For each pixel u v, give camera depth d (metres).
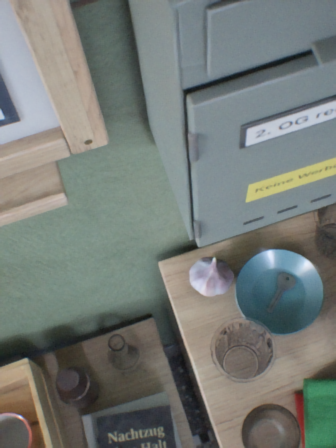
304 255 1.060
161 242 1.034
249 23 0.369
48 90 0.560
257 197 0.585
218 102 0.421
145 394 1.322
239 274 1.035
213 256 1.067
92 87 0.576
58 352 1.356
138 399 1.320
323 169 0.575
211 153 0.482
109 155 0.741
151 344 1.351
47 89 0.558
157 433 1.254
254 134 0.470
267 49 0.397
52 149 0.644
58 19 0.487
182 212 0.652
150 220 0.943
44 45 0.508
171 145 0.555
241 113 0.443
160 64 0.459
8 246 0.872
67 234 0.897
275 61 0.668
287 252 1.043
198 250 1.071
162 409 1.267
